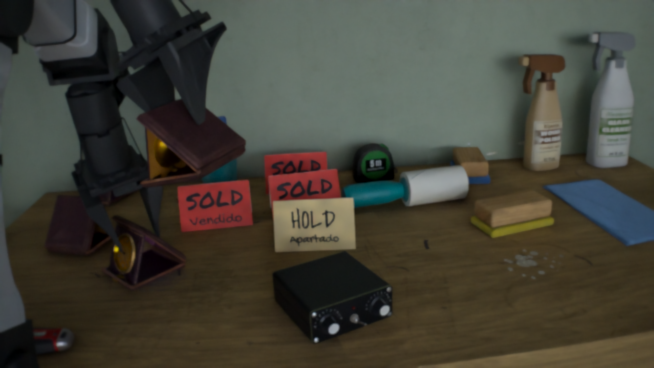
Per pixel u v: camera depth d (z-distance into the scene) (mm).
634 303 553
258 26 954
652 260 638
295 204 737
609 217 763
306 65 983
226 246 756
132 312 599
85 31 522
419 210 843
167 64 505
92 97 586
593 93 971
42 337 519
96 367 503
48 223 865
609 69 936
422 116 1031
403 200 872
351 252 720
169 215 876
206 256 729
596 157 981
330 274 587
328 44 974
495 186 924
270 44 966
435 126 1040
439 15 971
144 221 857
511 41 996
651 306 544
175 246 763
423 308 582
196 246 760
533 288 603
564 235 726
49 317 590
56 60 552
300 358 511
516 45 999
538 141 965
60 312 600
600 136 964
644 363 555
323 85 998
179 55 522
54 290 650
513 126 1052
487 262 670
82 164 662
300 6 948
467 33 985
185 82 512
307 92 1000
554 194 871
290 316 573
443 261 681
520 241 719
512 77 1019
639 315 531
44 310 605
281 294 586
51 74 574
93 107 591
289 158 952
